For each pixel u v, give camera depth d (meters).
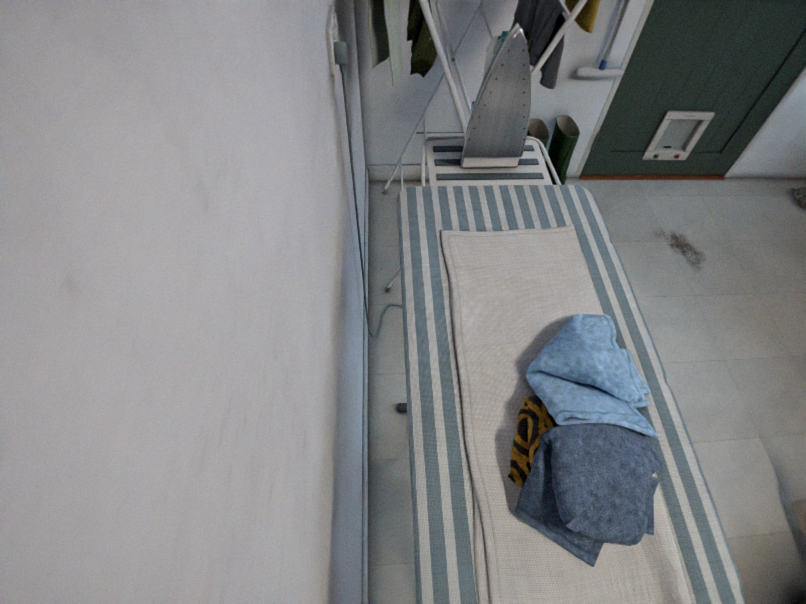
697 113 1.900
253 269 0.308
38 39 0.113
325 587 0.565
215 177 0.241
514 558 0.487
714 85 1.804
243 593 0.261
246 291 0.291
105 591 0.134
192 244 0.211
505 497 0.524
